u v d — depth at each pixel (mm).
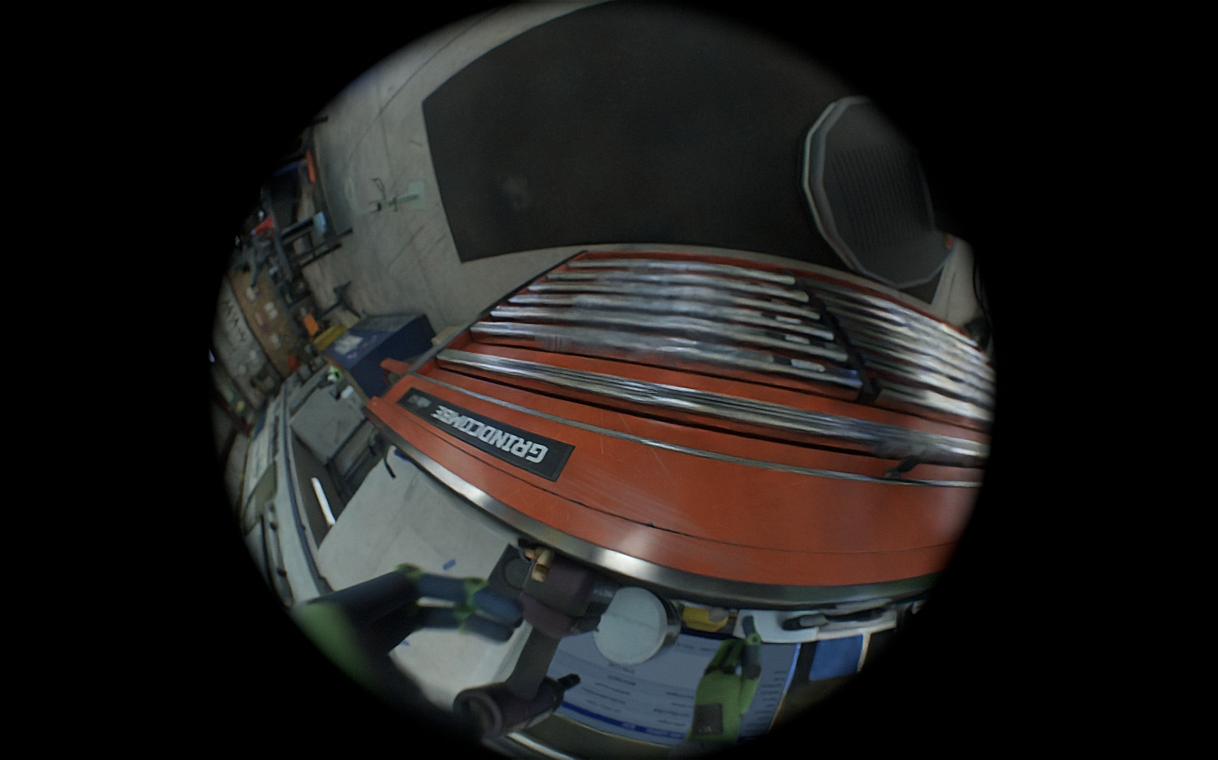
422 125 707
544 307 546
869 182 271
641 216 866
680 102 485
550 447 222
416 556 937
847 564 94
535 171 847
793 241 679
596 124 636
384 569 835
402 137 766
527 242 1126
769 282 567
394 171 967
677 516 162
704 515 159
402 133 743
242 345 2023
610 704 277
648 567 136
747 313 393
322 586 577
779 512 145
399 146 817
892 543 85
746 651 135
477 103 610
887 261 373
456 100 592
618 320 420
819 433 202
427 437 247
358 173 1004
